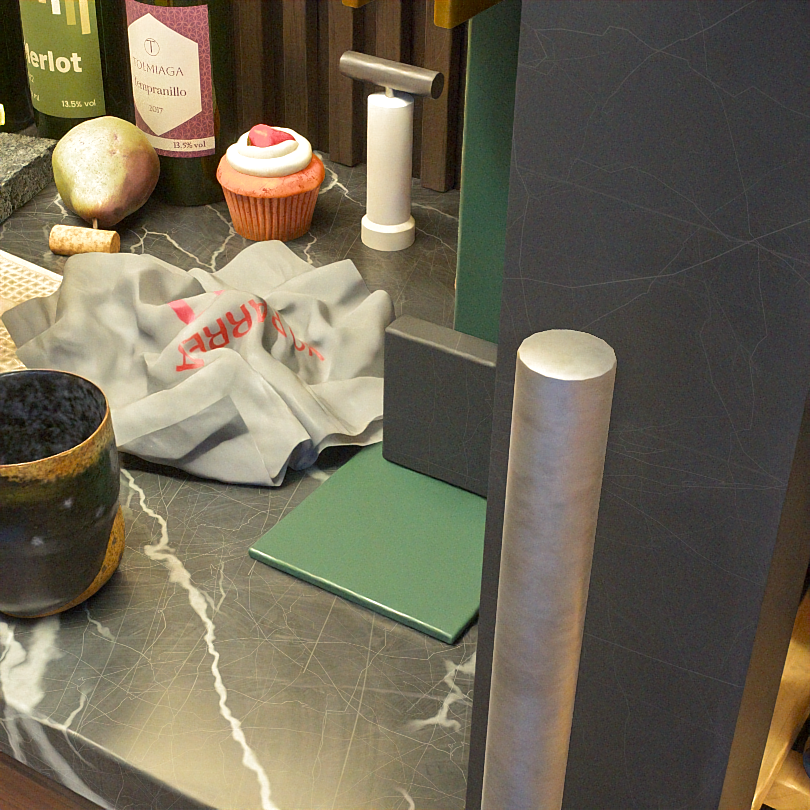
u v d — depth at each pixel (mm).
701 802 429
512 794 378
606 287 361
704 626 396
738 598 385
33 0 1042
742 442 361
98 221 989
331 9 1058
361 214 1051
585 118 342
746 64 314
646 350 363
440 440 752
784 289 335
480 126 672
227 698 638
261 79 1125
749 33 311
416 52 1055
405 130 961
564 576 336
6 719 641
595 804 454
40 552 639
